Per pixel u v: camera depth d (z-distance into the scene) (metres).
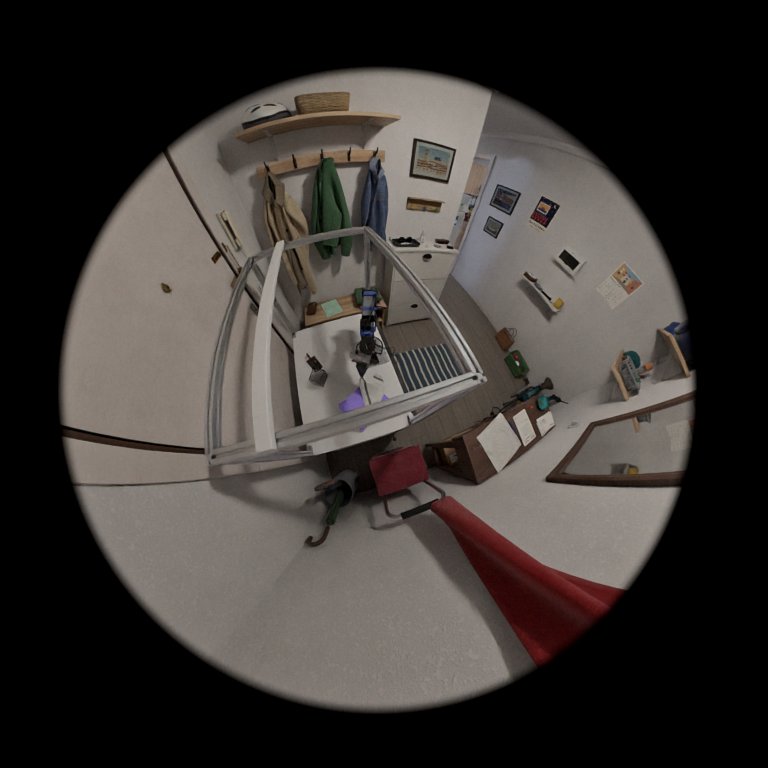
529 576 0.098
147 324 0.155
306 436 0.240
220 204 0.309
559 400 1.027
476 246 1.739
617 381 0.407
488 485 0.628
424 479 0.805
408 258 1.142
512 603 0.092
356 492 1.333
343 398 0.909
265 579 0.258
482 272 1.888
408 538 0.472
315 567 0.374
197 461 0.253
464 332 2.031
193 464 0.238
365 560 0.393
